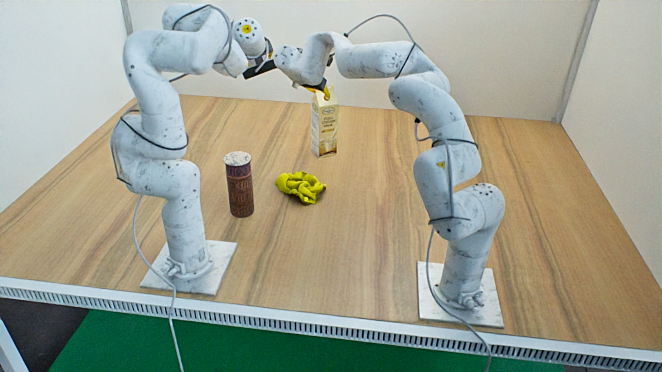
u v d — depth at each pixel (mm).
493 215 1036
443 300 1183
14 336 2138
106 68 1966
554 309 1192
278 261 1317
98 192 1571
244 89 2192
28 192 1563
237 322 1181
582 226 1473
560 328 1143
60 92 1696
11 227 1413
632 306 1205
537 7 1847
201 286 1219
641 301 1219
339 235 1415
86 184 1608
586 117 1816
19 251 1327
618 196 1524
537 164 1778
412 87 1050
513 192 1621
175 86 2228
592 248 1388
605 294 1237
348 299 1207
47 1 1589
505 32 1912
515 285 1259
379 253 1353
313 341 1873
